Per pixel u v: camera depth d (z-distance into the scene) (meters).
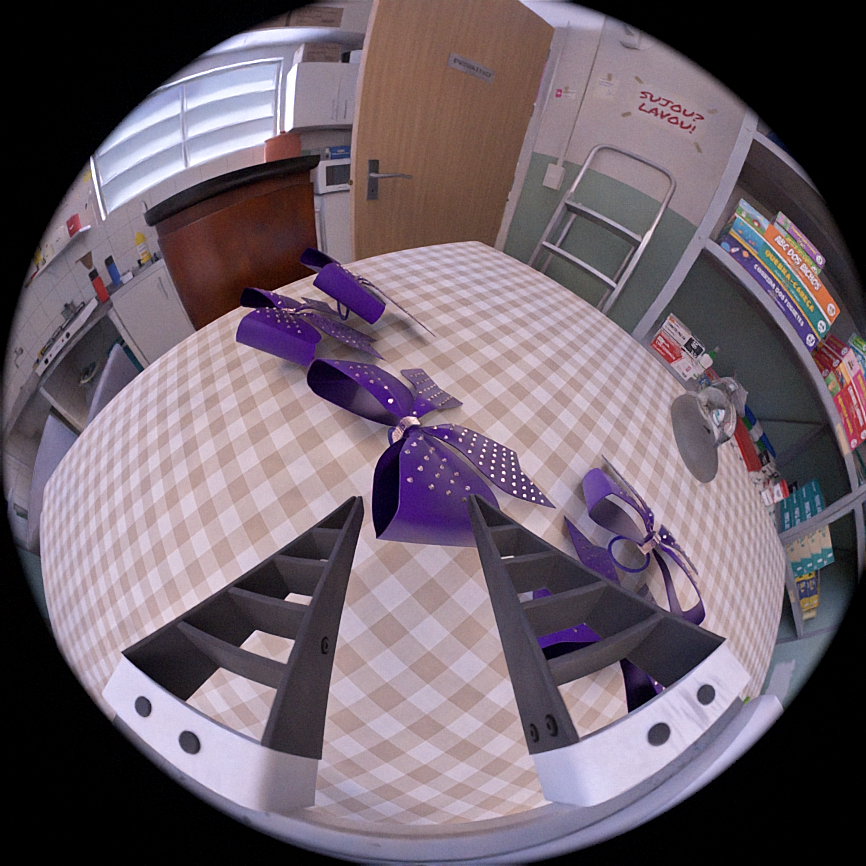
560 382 0.318
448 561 0.186
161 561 0.119
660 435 0.304
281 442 0.216
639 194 0.470
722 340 0.522
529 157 0.647
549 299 0.459
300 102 0.469
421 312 0.354
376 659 0.134
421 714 0.110
